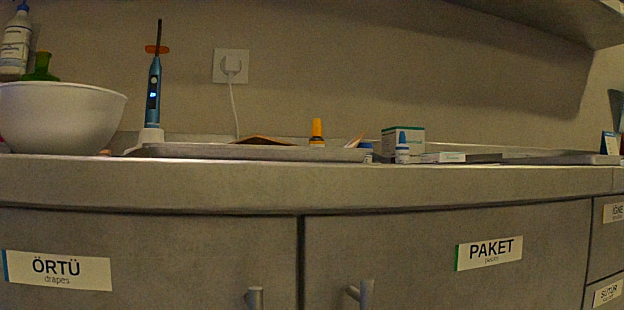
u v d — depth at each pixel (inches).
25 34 27.87
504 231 16.97
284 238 13.87
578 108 51.55
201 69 35.50
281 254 13.81
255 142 21.04
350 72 39.94
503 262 16.90
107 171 10.83
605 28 44.00
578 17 42.41
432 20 43.40
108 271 11.92
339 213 15.01
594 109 53.12
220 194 11.85
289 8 38.27
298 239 14.75
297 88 38.20
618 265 20.57
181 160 11.58
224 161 11.97
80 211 11.92
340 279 14.43
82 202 10.55
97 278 11.78
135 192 11.07
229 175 11.96
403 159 30.11
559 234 18.31
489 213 16.69
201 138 34.47
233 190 11.97
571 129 50.68
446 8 44.17
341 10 39.96
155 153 15.48
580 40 50.58
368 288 12.90
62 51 31.40
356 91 40.04
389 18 41.64
